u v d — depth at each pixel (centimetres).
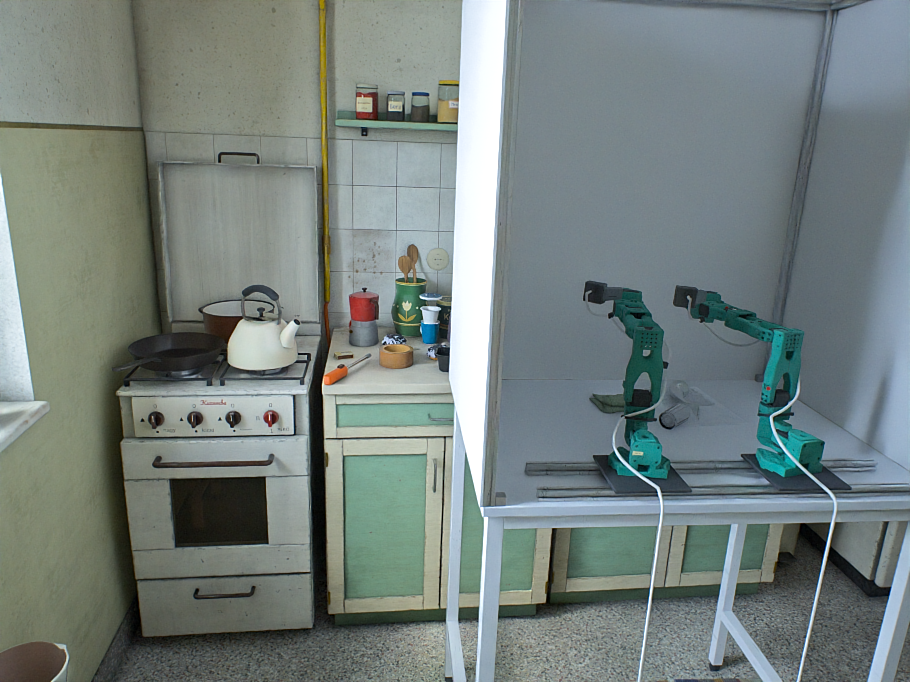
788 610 230.9
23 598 142.8
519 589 214.7
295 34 214.2
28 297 144.6
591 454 133.2
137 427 181.5
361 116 213.5
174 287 224.4
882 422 138.8
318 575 225.2
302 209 223.8
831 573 252.3
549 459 130.4
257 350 186.2
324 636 210.4
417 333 232.1
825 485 118.9
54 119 156.2
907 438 132.1
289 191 221.9
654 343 120.5
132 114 206.9
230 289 226.8
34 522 147.4
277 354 188.4
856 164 147.4
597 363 174.9
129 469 183.0
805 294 165.0
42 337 150.8
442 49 220.9
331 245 233.8
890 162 137.3
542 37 151.3
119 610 197.1
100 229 182.8
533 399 160.7
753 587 238.1
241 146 221.1
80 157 170.2
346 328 239.7
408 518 202.5
